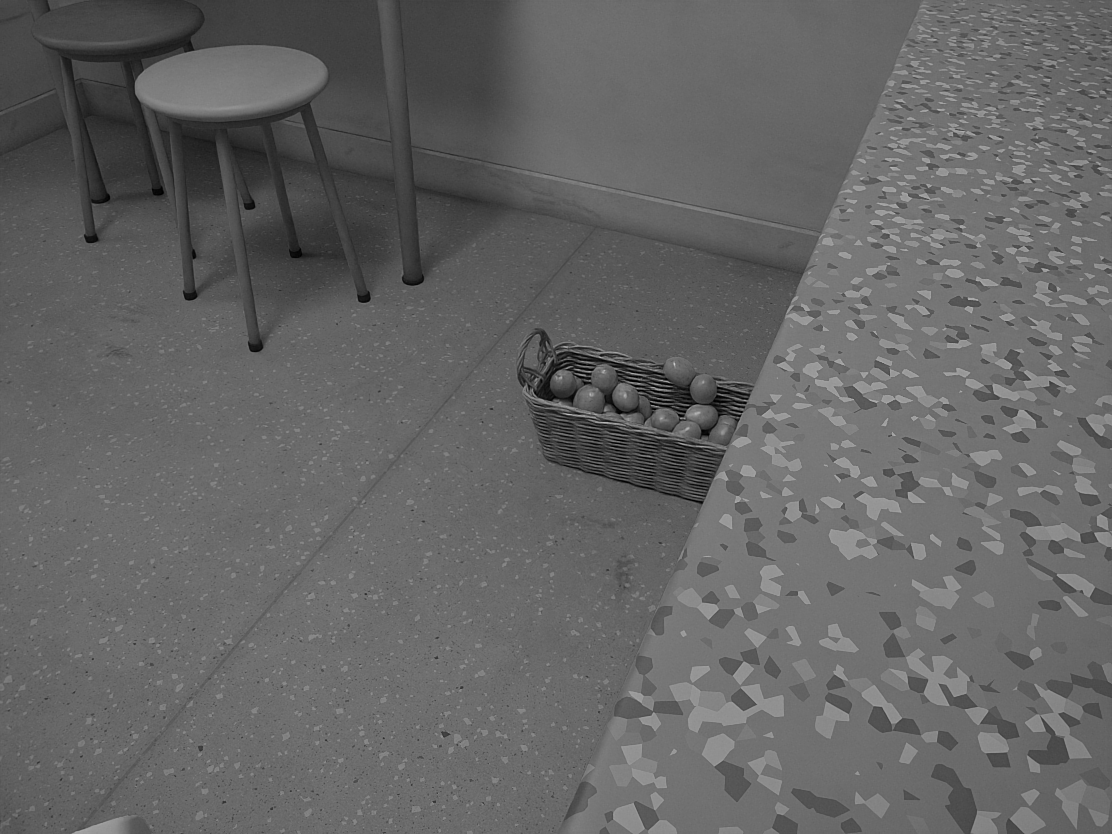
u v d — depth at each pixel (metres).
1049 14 0.293
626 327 1.776
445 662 1.167
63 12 1.783
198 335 1.719
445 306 1.818
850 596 0.104
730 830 0.082
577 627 1.215
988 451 0.124
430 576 1.277
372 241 2.016
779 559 0.108
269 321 1.761
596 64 1.877
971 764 0.088
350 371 1.643
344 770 1.049
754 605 0.102
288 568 1.282
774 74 1.746
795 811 0.084
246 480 1.417
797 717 0.091
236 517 1.355
